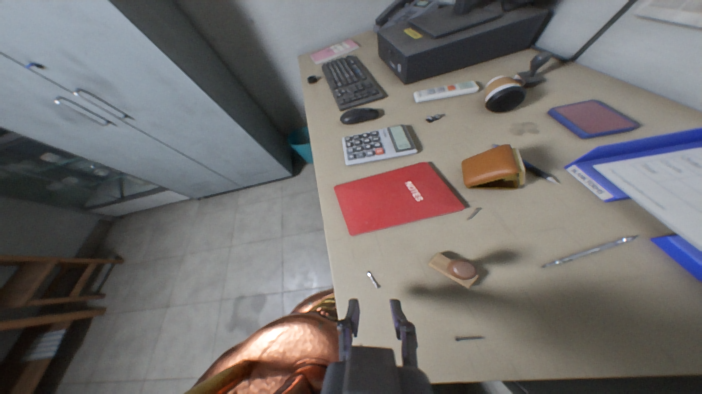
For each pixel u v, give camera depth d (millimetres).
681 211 235
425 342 247
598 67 419
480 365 223
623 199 272
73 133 857
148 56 625
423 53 494
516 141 374
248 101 1116
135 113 804
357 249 337
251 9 817
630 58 371
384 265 311
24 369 1020
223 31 874
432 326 254
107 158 1025
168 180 1280
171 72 677
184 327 1059
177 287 1215
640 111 343
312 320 507
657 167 267
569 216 282
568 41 453
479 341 234
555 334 221
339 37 952
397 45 541
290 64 1040
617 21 372
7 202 1308
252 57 987
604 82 397
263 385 449
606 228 263
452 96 491
